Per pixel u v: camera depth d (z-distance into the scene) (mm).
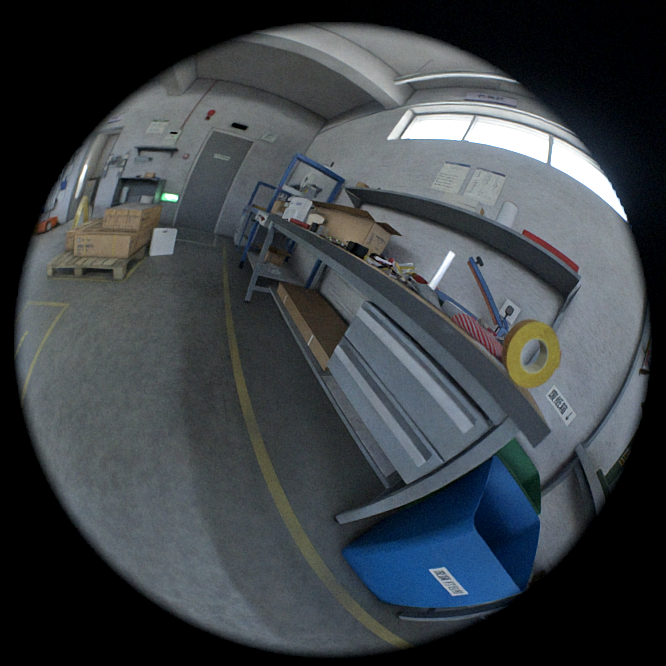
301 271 2143
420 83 583
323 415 987
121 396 451
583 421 269
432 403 344
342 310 1565
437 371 344
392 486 603
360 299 1422
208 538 289
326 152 2061
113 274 786
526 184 442
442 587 124
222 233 3129
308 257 2054
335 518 537
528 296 578
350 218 952
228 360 967
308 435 841
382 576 262
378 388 439
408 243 1116
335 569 345
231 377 891
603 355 221
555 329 447
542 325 205
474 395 298
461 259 852
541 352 229
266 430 760
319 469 714
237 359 1008
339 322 1335
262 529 408
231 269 1977
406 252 1129
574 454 255
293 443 770
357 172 1519
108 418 348
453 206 644
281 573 282
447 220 821
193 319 1056
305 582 272
